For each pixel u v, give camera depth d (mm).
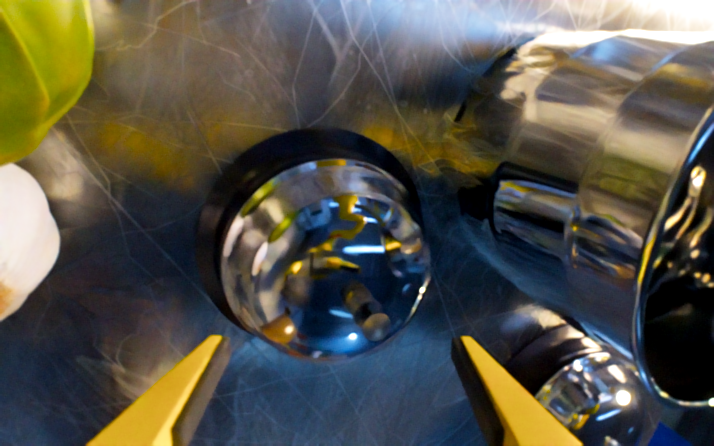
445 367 221
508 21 173
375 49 160
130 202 150
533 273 146
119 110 141
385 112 169
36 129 101
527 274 150
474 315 216
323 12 151
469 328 218
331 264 132
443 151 182
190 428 79
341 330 140
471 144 166
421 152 179
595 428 207
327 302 134
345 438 215
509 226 149
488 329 222
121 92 139
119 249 154
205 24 141
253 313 139
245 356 183
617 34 147
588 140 122
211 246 160
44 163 138
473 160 164
